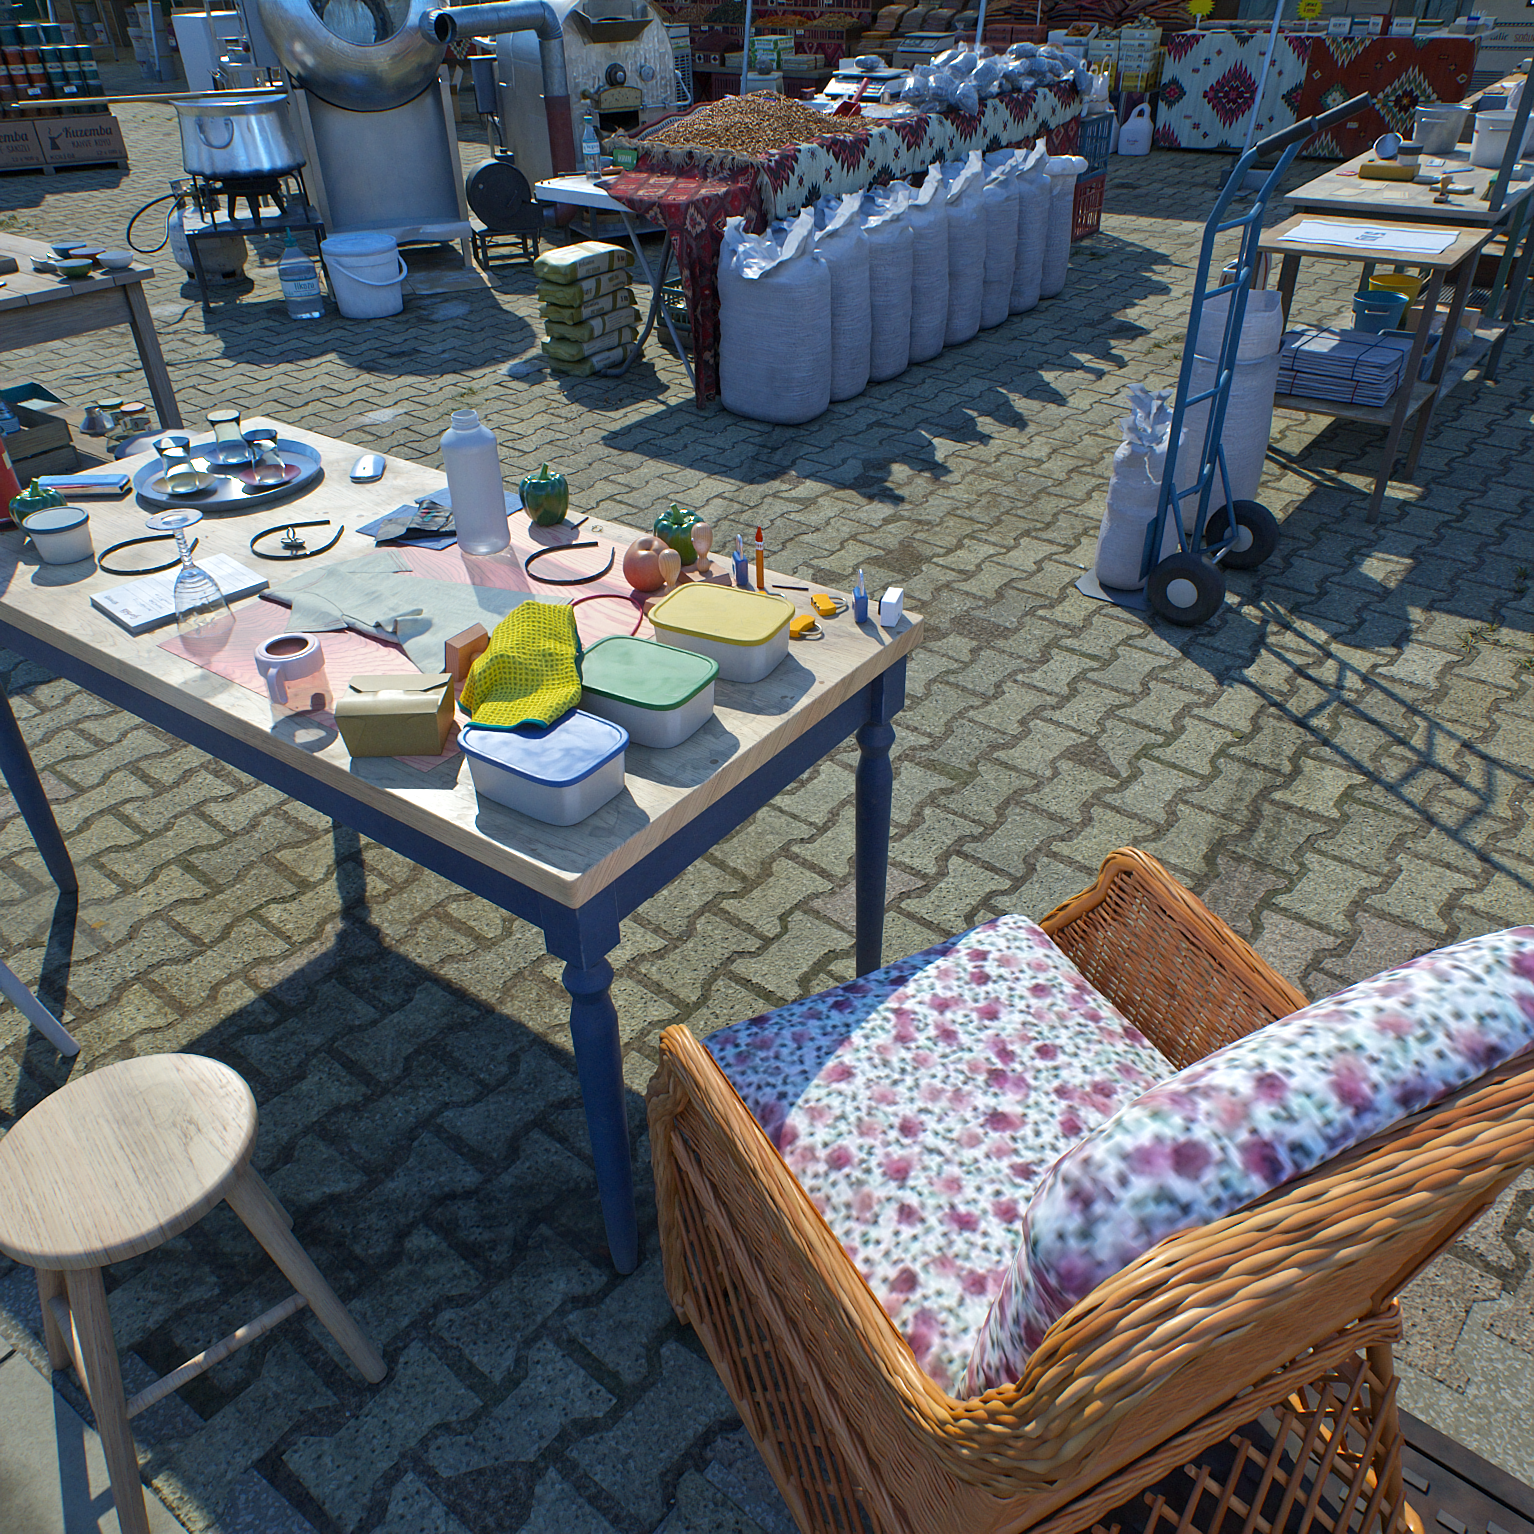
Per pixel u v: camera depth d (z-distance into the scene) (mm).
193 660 1793
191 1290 1844
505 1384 1716
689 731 1597
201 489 2281
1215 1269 765
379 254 6047
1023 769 2892
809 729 1770
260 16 6147
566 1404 1691
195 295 6601
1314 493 4171
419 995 2326
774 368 4695
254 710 1679
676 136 5166
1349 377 3882
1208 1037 1507
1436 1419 1659
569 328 5303
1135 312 6006
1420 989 924
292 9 6024
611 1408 1686
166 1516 1591
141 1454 1660
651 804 1485
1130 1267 775
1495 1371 1711
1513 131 3726
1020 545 3895
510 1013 2283
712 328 4874
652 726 1563
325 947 2440
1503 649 3292
